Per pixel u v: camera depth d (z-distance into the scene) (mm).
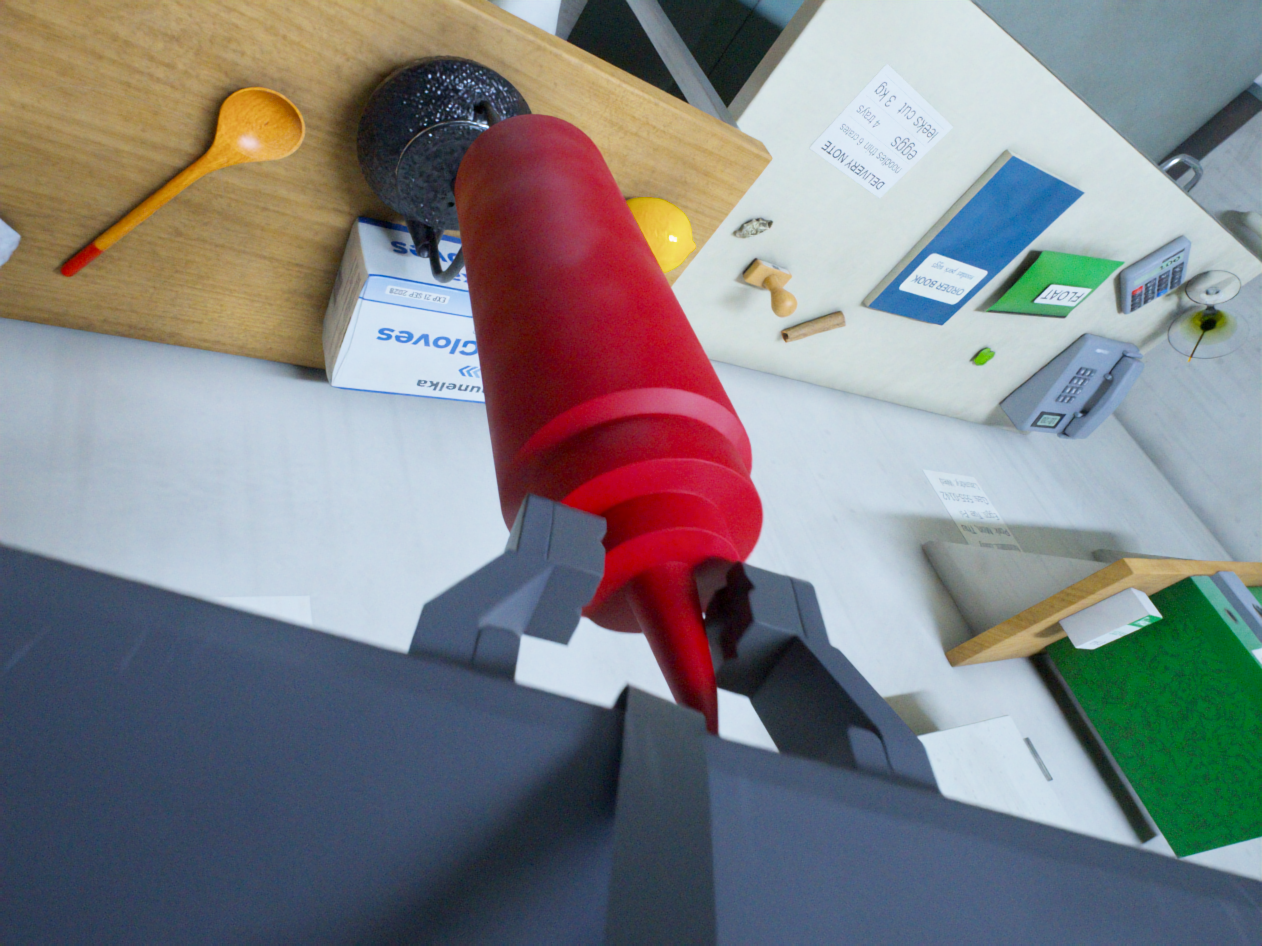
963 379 1360
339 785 69
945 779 674
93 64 421
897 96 793
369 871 64
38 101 428
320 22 439
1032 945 83
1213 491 2046
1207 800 877
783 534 915
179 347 603
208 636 75
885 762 107
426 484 658
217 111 462
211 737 68
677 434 138
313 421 632
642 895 64
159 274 540
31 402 512
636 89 537
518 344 164
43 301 530
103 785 62
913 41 744
